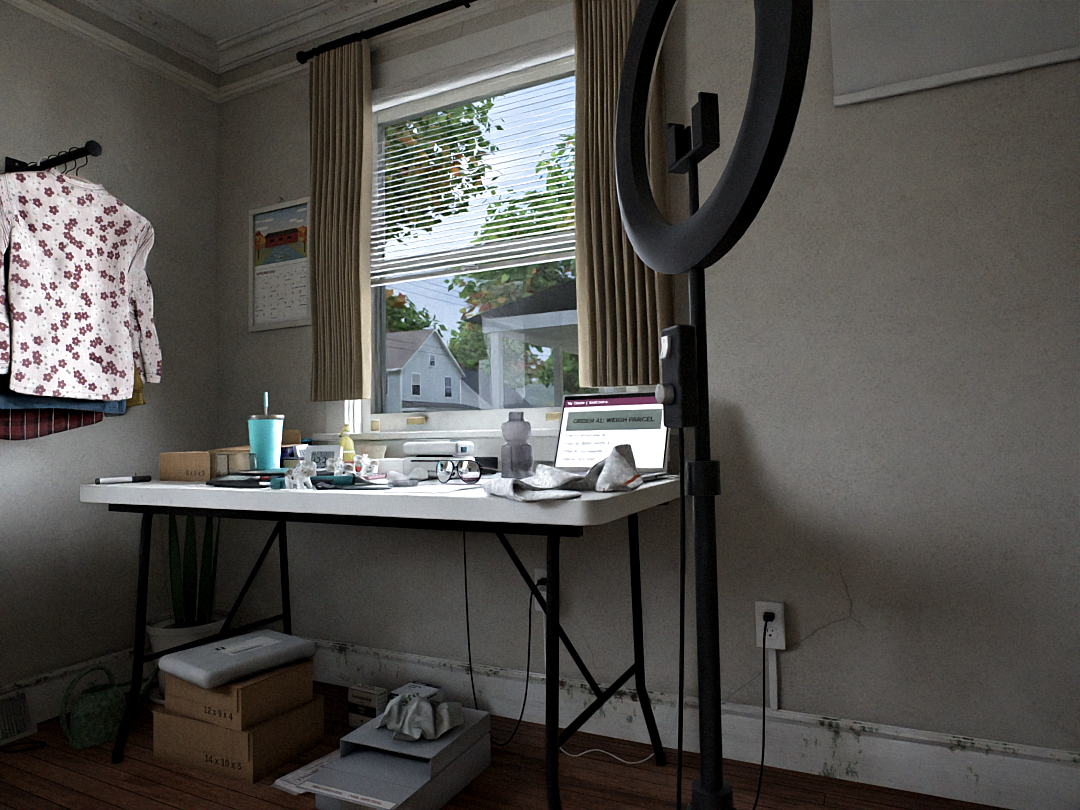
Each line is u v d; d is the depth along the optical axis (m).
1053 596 1.504
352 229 2.336
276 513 1.592
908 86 1.644
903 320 1.657
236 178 2.718
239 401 2.663
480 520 1.282
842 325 1.717
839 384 1.715
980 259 1.590
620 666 1.941
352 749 1.691
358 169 2.335
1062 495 1.504
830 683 1.698
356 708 2.019
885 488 1.661
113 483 1.880
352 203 2.342
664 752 1.763
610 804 1.577
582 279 1.959
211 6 2.473
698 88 1.902
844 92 1.716
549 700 1.300
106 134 2.363
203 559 2.307
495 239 2.158
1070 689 1.484
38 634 2.108
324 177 2.398
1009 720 1.531
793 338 1.768
